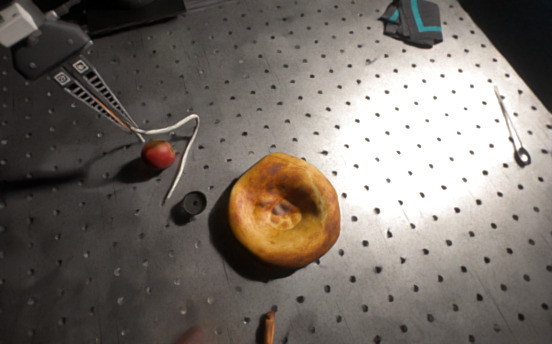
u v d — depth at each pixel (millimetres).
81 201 502
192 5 660
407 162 532
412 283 452
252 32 655
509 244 476
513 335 425
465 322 432
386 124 563
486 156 537
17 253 468
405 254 469
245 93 591
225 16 674
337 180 518
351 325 430
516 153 540
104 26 626
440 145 546
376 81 603
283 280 454
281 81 602
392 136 553
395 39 648
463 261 465
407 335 425
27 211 495
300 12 680
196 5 663
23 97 585
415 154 538
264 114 571
